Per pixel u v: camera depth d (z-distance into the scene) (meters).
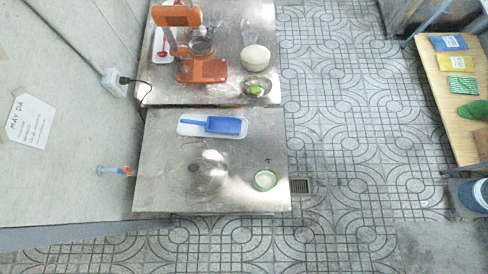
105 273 1.677
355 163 1.961
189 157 0.852
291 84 2.237
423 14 2.105
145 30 1.279
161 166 1.019
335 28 2.485
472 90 1.969
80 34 0.805
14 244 0.570
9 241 0.557
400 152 1.995
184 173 0.830
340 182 1.905
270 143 1.056
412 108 2.144
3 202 0.544
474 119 1.886
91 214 0.859
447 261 1.701
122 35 1.089
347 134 2.054
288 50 2.381
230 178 1.000
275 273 1.675
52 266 1.693
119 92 0.983
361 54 2.363
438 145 2.017
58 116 0.707
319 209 1.830
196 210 0.954
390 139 2.037
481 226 1.785
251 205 0.960
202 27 0.978
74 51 0.776
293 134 2.054
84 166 0.822
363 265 1.692
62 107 0.723
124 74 1.105
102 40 0.932
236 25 1.382
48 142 0.670
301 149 2.005
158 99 1.205
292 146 2.014
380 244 1.741
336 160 1.970
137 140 1.237
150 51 1.300
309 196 1.866
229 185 0.989
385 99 2.178
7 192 0.553
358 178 1.916
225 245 1.740
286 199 0.969
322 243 1.744
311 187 1.891
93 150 0.872
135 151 1.213
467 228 1.780
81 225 0.805
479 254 1.717
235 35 1.355
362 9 2.582
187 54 1.101
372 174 1.928
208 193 0.901
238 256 1.714
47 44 0.668
